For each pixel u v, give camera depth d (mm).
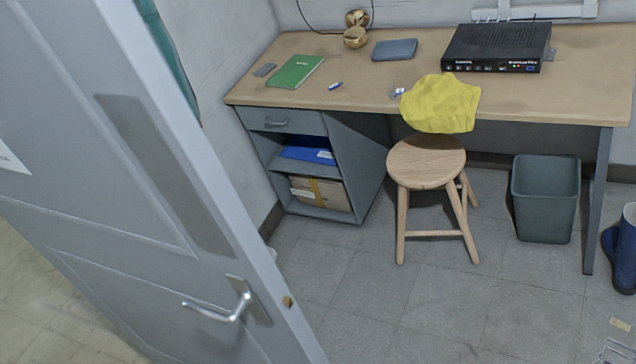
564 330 1752
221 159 2081
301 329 978
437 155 1887
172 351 1582
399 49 1917
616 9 1660
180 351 1528
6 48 674
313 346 1030
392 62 1873
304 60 2037
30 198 1109
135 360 2148
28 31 614
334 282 2158
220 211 729
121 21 545
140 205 850
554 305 1825
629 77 1472
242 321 1043
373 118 2284
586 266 1843
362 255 2221
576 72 1552
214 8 1938
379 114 2337
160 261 1011
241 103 1988
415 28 2005
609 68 1524
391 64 1865
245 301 904
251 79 2068
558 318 1787
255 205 2325
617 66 1520
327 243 2324
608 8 1668
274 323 966
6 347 2401
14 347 2388
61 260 1382
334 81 1887
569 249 1969
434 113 1595
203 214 759
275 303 889
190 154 660
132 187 812
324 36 2164
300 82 1932
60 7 552
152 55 586
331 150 2247
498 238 2093
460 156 1847
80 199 965
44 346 2342
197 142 668
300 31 2259
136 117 644
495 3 1815
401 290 2041
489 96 1582
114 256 1132
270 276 860
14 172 1031
